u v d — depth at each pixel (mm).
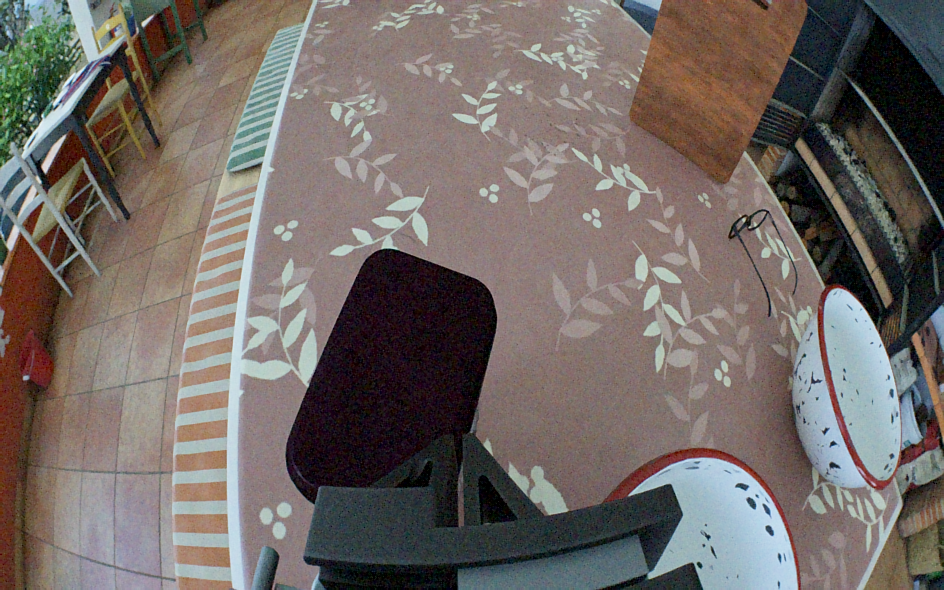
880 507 256
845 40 967
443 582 66
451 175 493
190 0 2569
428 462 101
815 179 1419
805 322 425
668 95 535
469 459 111
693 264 456
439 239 437
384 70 629
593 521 65
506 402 347
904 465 843
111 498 701
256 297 369
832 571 234
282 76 1087
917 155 835
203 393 542
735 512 225
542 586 58
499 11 814
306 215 439
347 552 61
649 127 594
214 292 651
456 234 443
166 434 892
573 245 450
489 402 346
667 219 493
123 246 1251
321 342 358
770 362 387
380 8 797
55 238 907
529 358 372
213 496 457
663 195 519
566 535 63
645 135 595
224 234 729
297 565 248
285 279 388
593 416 345
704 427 342
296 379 334
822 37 1010
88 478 689
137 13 1608
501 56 682
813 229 1554
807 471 309
